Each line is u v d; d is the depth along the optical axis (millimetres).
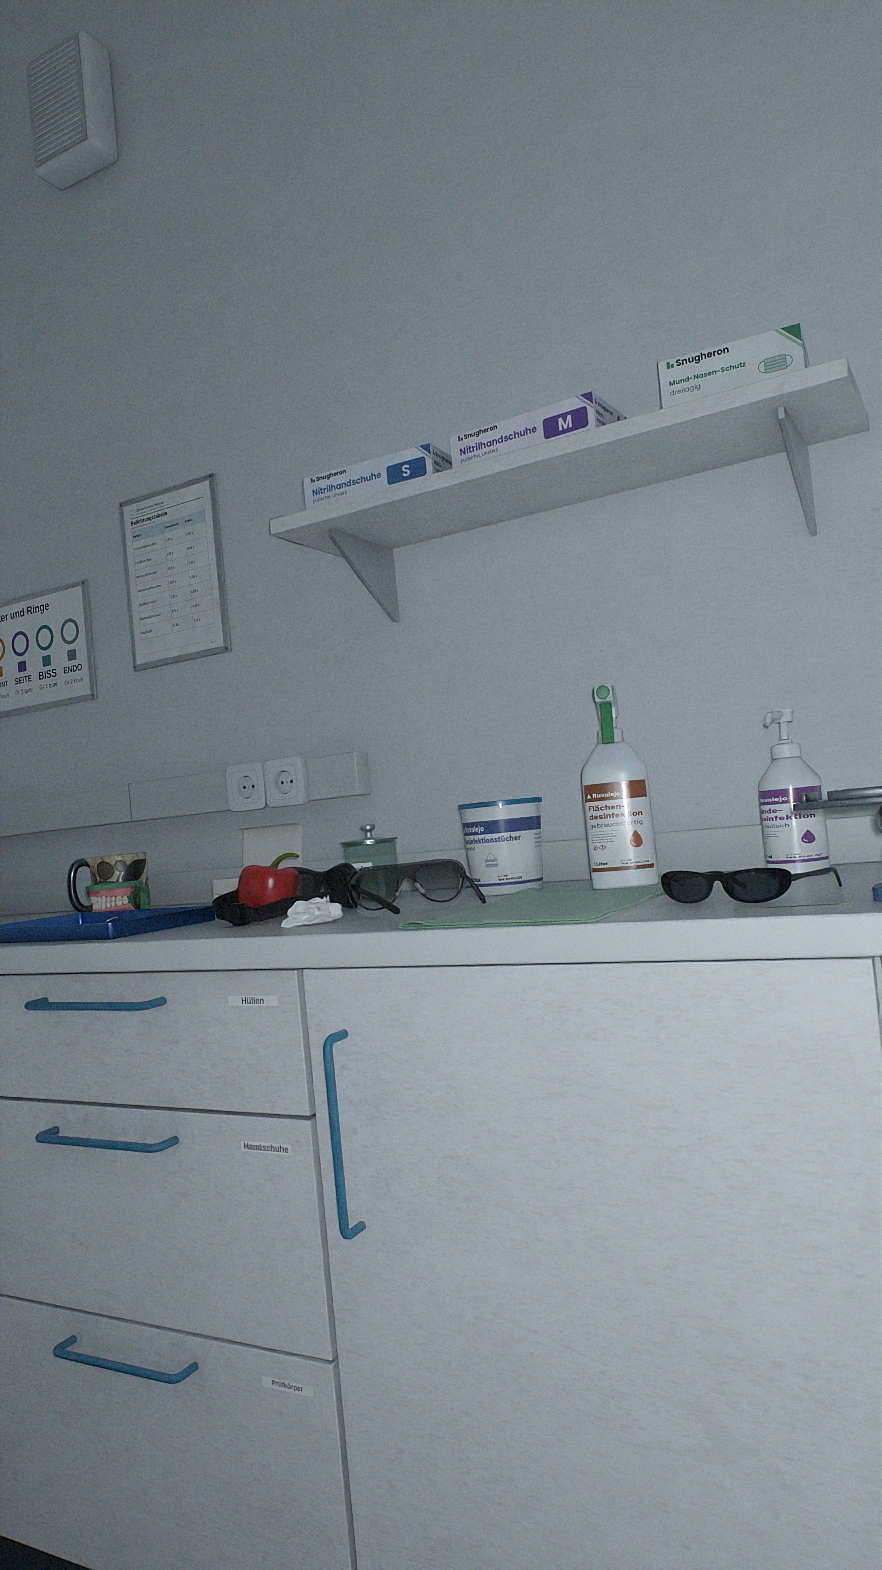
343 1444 1097
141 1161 1221
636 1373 931
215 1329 1170
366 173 1661
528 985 975
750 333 1376
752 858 1372
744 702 1389
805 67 1337
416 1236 1040
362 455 1674
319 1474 1103
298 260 1728
